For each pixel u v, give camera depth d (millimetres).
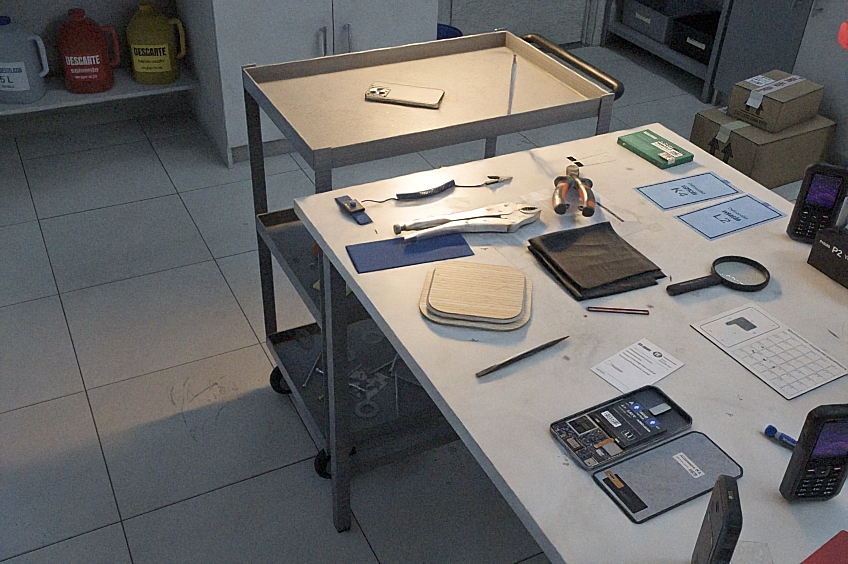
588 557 862
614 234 1350
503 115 1608
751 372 1099
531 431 1002
